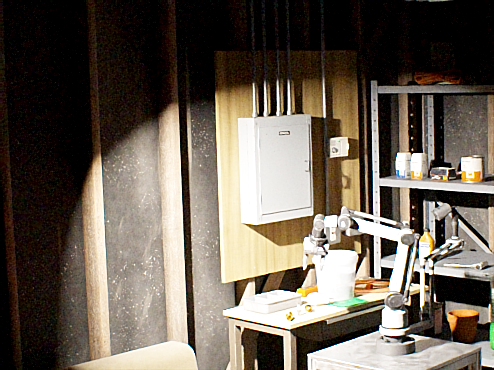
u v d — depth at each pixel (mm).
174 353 4057
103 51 4064
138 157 4212
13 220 3814
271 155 4452
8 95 3770
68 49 3947
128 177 4182
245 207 4461
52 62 3900
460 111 5294
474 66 5203
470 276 4650
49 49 3886
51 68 3896
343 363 3917
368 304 4499
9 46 3763
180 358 4060
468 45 5195
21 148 3823
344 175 4956
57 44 3910
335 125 4893
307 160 4590
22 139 3824
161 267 4325
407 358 3929
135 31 4170
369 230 4029
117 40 4109
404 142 5391
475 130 5238
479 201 5259
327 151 4828
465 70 5245
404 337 4007
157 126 4272
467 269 4693
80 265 4039
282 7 4754
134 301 4232
